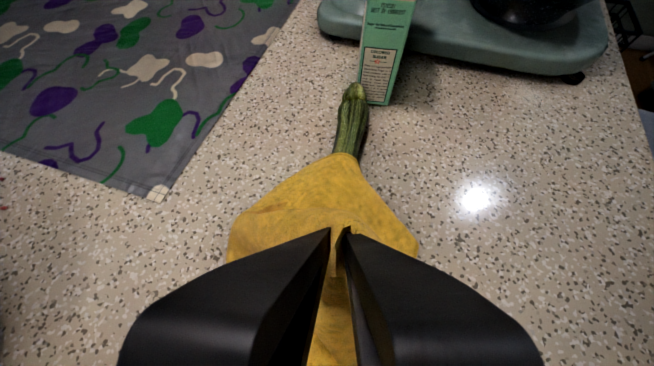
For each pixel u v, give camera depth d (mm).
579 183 248
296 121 288
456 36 302
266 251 72
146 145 271
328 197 197
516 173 254
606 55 335
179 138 275
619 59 331
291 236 133
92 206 241
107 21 378
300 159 263
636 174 252
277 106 298
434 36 307
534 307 198
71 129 282
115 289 206
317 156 265
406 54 340
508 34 303
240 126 285
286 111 295
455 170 256
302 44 352
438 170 256
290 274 57
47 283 209
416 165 259
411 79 318
